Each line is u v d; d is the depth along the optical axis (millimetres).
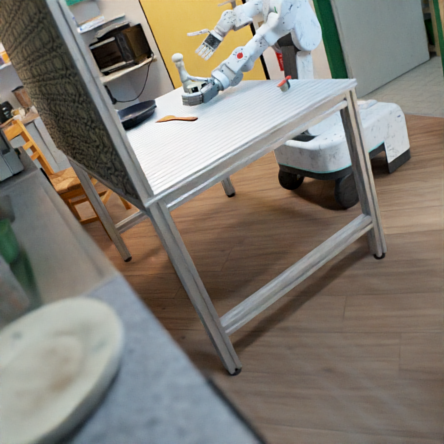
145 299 2109
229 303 1858
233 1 3395
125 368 431
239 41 3583
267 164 2983
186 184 1195
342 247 1599
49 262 729
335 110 1408
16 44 1550
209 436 330
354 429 1175
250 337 1639
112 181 1311
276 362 1489
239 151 1253
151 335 462
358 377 1317
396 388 1234
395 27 3426
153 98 4387
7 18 1456
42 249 789
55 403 387
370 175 1575
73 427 385
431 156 2291
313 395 1321
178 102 2083
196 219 2652
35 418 379
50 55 1126
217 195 2840
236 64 1781
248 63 1796
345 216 2104
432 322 1386
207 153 1289
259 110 1482
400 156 2213
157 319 1939
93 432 372
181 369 403
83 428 380
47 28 998
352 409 1231
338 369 1370
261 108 1494
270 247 2110
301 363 1446
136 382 409
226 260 2151
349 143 1525
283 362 1478
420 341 1342
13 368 471
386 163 2404
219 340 1418
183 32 3769
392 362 1316
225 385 1481
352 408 1233
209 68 3865
